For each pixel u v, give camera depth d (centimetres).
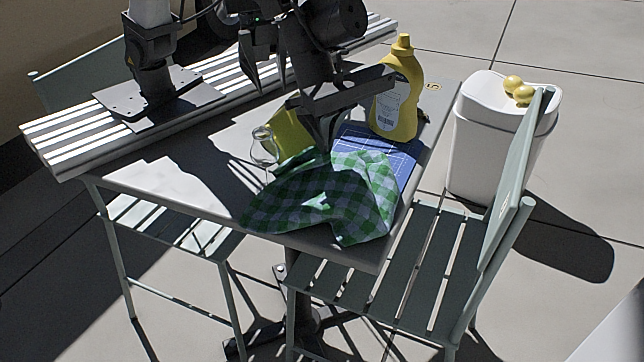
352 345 139.9
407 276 101.8
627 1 345.3
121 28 220.9
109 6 211.4
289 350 117.3
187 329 145.0
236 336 123.1
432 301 96.8
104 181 83.9
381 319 93.8
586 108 237.3
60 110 101.8
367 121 96.4
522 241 170.1
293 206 74.3
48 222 181.9
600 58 278.4
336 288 99.6
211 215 76.8
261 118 98.0
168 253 168.7
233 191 80.5
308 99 57.8
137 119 89.7
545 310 148.1
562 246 168.1
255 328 144.8
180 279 159.7
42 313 150.6
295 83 109.3
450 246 108.1
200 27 283.1
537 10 337.3
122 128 88.6
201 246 109.5
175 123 93.8
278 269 158.2
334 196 71.8
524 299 151.3
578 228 174.6
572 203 184.9
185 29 264.2
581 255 164.8
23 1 177.2
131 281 133.7
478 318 146.2
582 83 256.6
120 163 87.0
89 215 184.4
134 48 85.4
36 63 187.8
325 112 58.6
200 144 91.2
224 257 106.8
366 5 352.8
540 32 308.5
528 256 164.8
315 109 57.4
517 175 70.8
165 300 153.3
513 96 159.6
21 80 184.3
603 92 248.8
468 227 112.6
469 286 99.5
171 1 246.0
